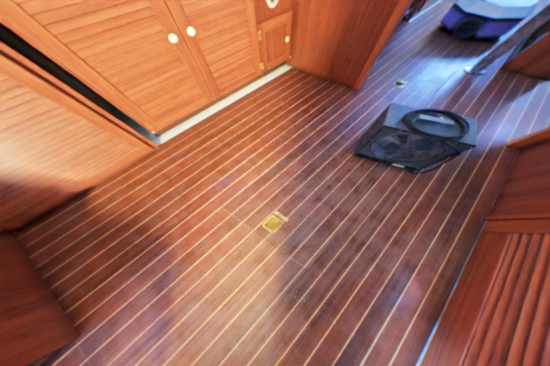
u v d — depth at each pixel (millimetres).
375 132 688
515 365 391
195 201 794
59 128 585
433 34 1519
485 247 641
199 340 562
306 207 773
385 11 763
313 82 1211
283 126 1013
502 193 776
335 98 1126
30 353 471
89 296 623
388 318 582
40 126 546
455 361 465
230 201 792
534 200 643
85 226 745
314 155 910
